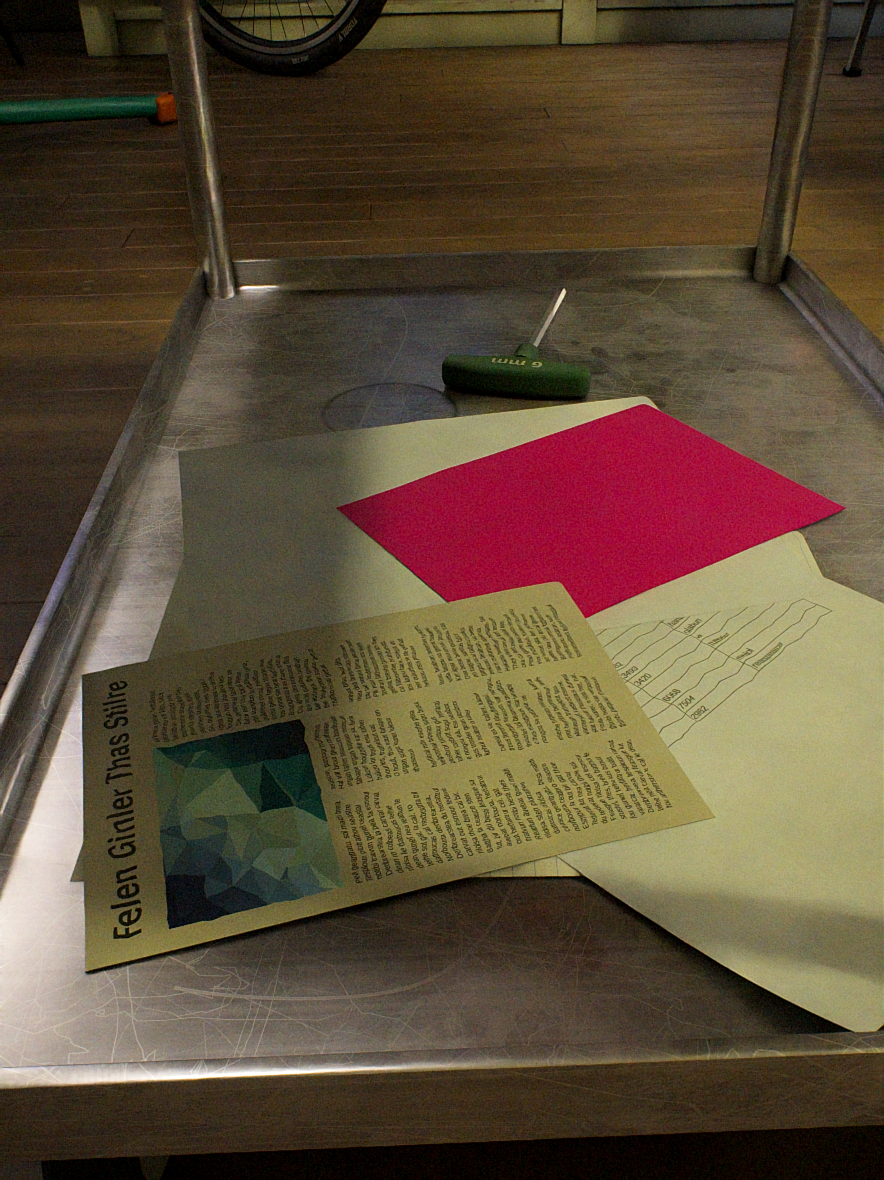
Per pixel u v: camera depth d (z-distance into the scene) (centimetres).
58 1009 31.6
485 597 47.5
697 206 150.8
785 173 76.4
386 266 81.4
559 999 31.5
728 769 38.9
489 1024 30.9
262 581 49.2
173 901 34.6
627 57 251.8
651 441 59.9
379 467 58.1
